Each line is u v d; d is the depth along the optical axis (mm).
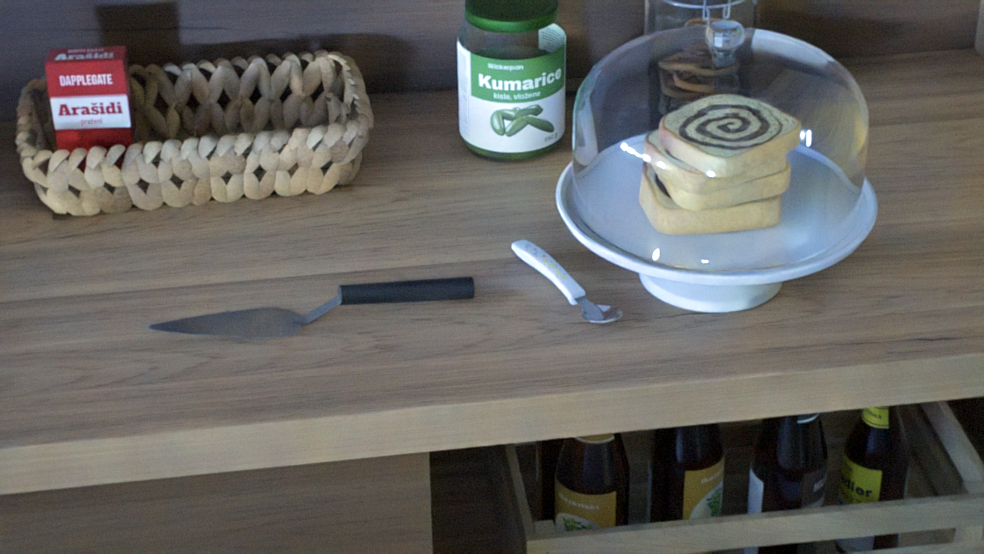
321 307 1446
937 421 1764
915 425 1828
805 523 1624
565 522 1663
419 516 1422
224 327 1424
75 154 1537
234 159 1566
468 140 1669
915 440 1832
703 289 1454
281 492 1390
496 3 1629
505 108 1630
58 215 1583
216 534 1401
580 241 1418
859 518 1630
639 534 1605
